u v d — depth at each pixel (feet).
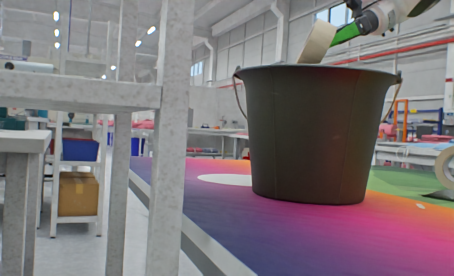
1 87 1.228
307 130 2.336
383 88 2.451
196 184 2.960
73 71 11.855
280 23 60.165
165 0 1.430
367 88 2.349
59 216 9.979
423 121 34.230
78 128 13.232
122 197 2.565
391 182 3.978
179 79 1.429
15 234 2.763
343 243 1.555
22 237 2.780
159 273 1.427
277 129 2.414
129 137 2.568
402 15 3.528
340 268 1.254
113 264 2.558
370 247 1.521
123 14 2.528
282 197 2.442
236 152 17.292
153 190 1.448
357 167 2.424
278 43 60.407
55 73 20.872
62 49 9.676
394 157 8.875
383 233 1.764
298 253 1.386
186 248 1.953
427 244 1.620
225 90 37.766
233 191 2.728
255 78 2.496
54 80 1.281
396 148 8.660
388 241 1.629
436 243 1.645
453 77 32.965
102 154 10.094
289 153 2.389
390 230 1.832
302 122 2.338
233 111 38.132
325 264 1.284
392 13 3.463
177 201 1.442
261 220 1.874
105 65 10.227
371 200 2.708
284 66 2.268
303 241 1.547
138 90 1.378
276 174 2.449
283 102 2.373
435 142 15.948
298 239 1.573
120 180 2.556
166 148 1.420
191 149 34.740
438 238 1.735
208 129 21.983
